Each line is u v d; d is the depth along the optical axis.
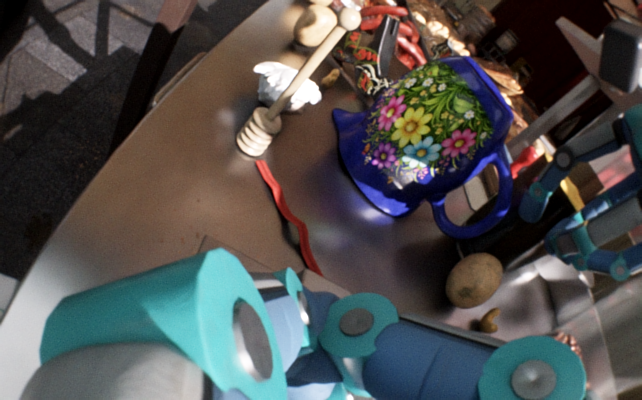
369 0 1.626
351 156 0.282
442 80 0.229
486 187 0.498
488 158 0.245
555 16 4.184
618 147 0.152
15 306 0.098
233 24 2.103
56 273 0.117
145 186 0.168
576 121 5.116
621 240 0.439
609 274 0.168
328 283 0.114
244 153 0.227
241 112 0.248
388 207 0.282
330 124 0.314
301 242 0.207
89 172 1.002
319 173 0.263
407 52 1.203
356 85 0.404
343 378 0.055
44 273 0.113
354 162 0.279
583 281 0.325
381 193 0.275
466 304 0.252
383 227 0.274
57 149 0.959
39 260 0.114
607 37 0.098
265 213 0.209
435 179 0.251
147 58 0.660
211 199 0.190
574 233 0.155
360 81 0.393
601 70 0.109
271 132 0.215
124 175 0.163
